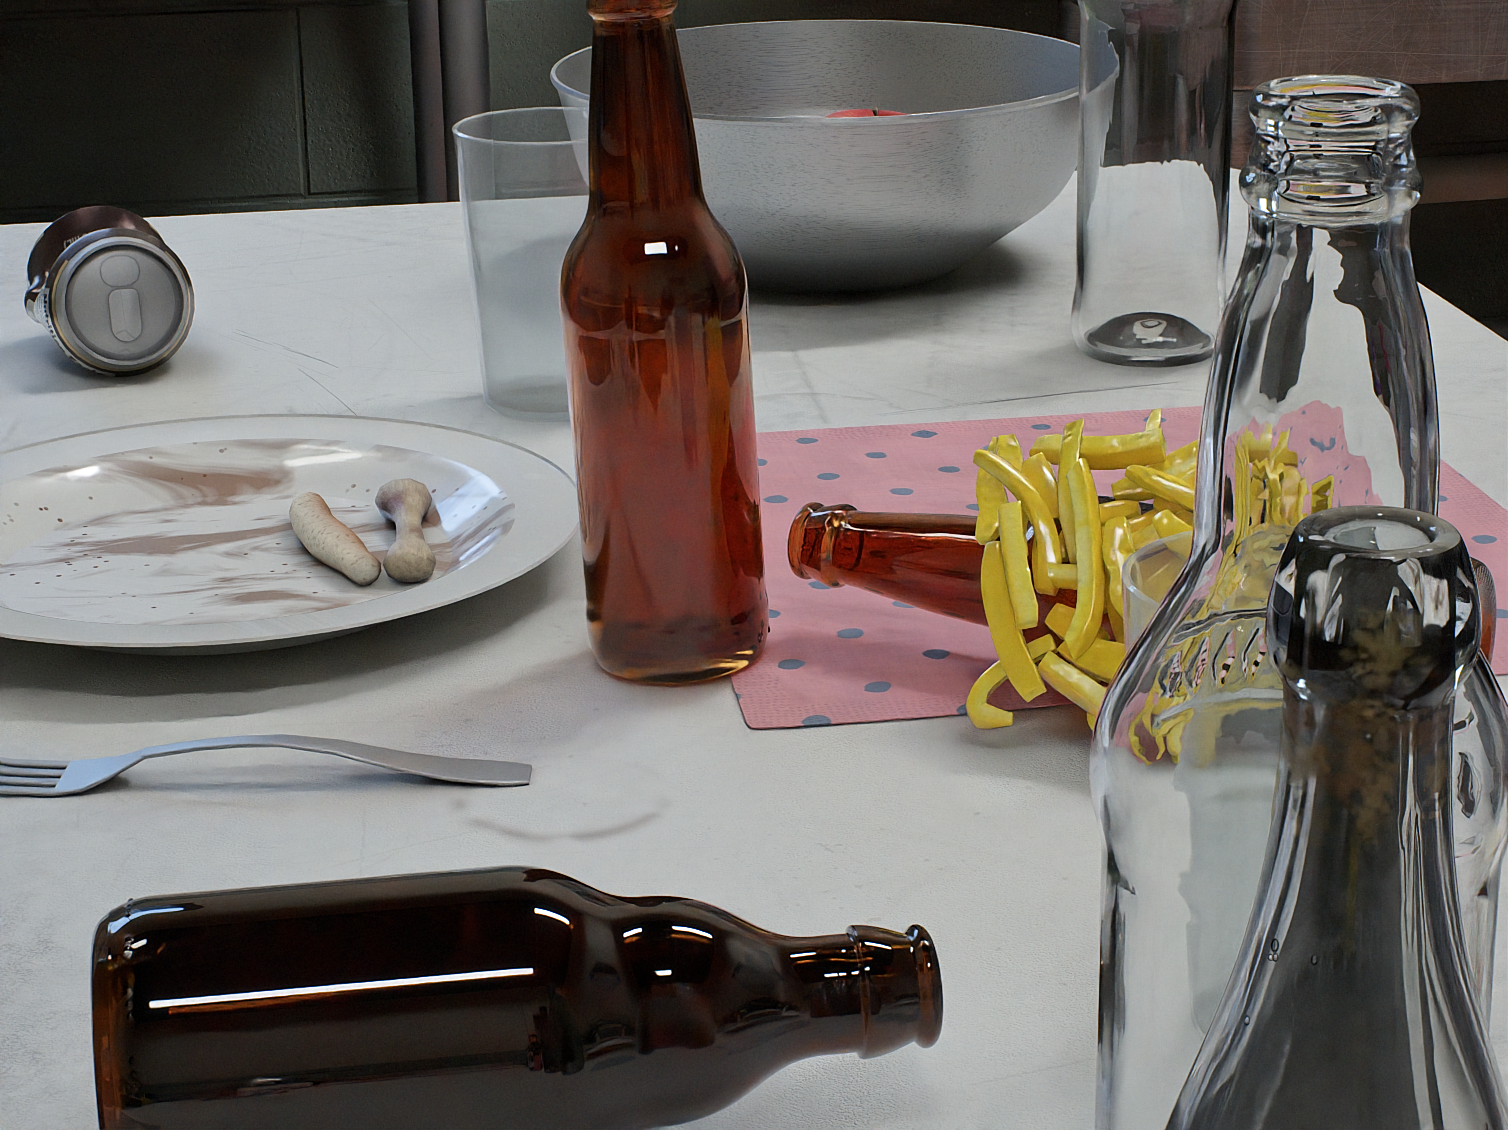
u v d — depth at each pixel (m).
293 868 0.882
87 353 1.361
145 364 1.372
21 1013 0.801
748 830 0.902
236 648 1.038
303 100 3.240
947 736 0.967
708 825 0.906
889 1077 0.761
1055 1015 0.791
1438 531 0.419
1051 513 0.974
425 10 3.151
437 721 0.986
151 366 1.377
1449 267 3.507
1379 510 0.428
